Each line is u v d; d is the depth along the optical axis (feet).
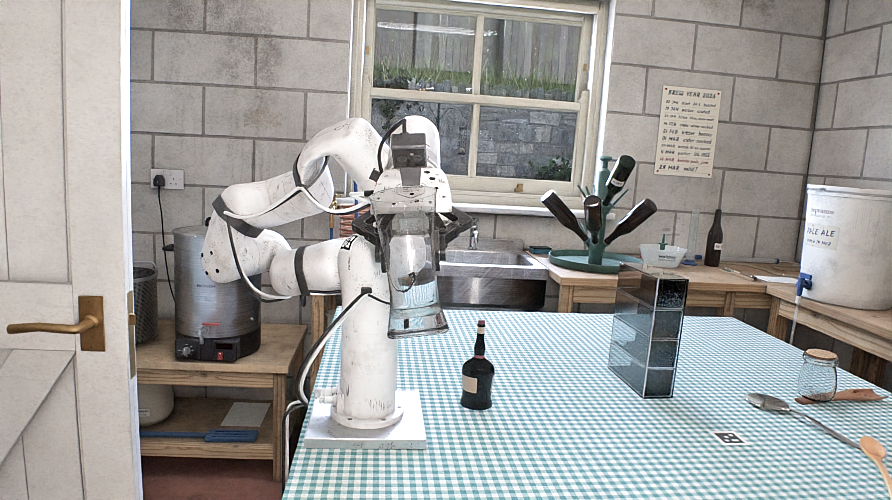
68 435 3.333
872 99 7.938
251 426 7.898
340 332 4.798
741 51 8.812
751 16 8.735
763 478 2.817
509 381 3.949
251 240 3.459
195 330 6.970
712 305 7.345
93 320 3.149
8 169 3.049
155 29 8.009
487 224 8.899
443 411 3.417
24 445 3.309
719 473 2.853
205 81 8.180
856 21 8.244
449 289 7.458
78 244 3.107
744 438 3.254
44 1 2.933
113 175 3.072
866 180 8.017
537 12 8.955
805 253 6.641
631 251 9.184
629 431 3.283
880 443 3.241
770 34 8.808
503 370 4.152
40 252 3.143
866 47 8.054
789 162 9.185
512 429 3.235
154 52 8.048
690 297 7.298
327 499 2.464
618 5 8.530
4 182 3.058
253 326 7.345
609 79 8.714
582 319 5.663
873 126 7.926
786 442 3.221
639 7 8.561
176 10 7.983
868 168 7.986
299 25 8.173
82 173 3.049
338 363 4.090
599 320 5.662
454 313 5.609
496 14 8.905
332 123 8.442
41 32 2.957
